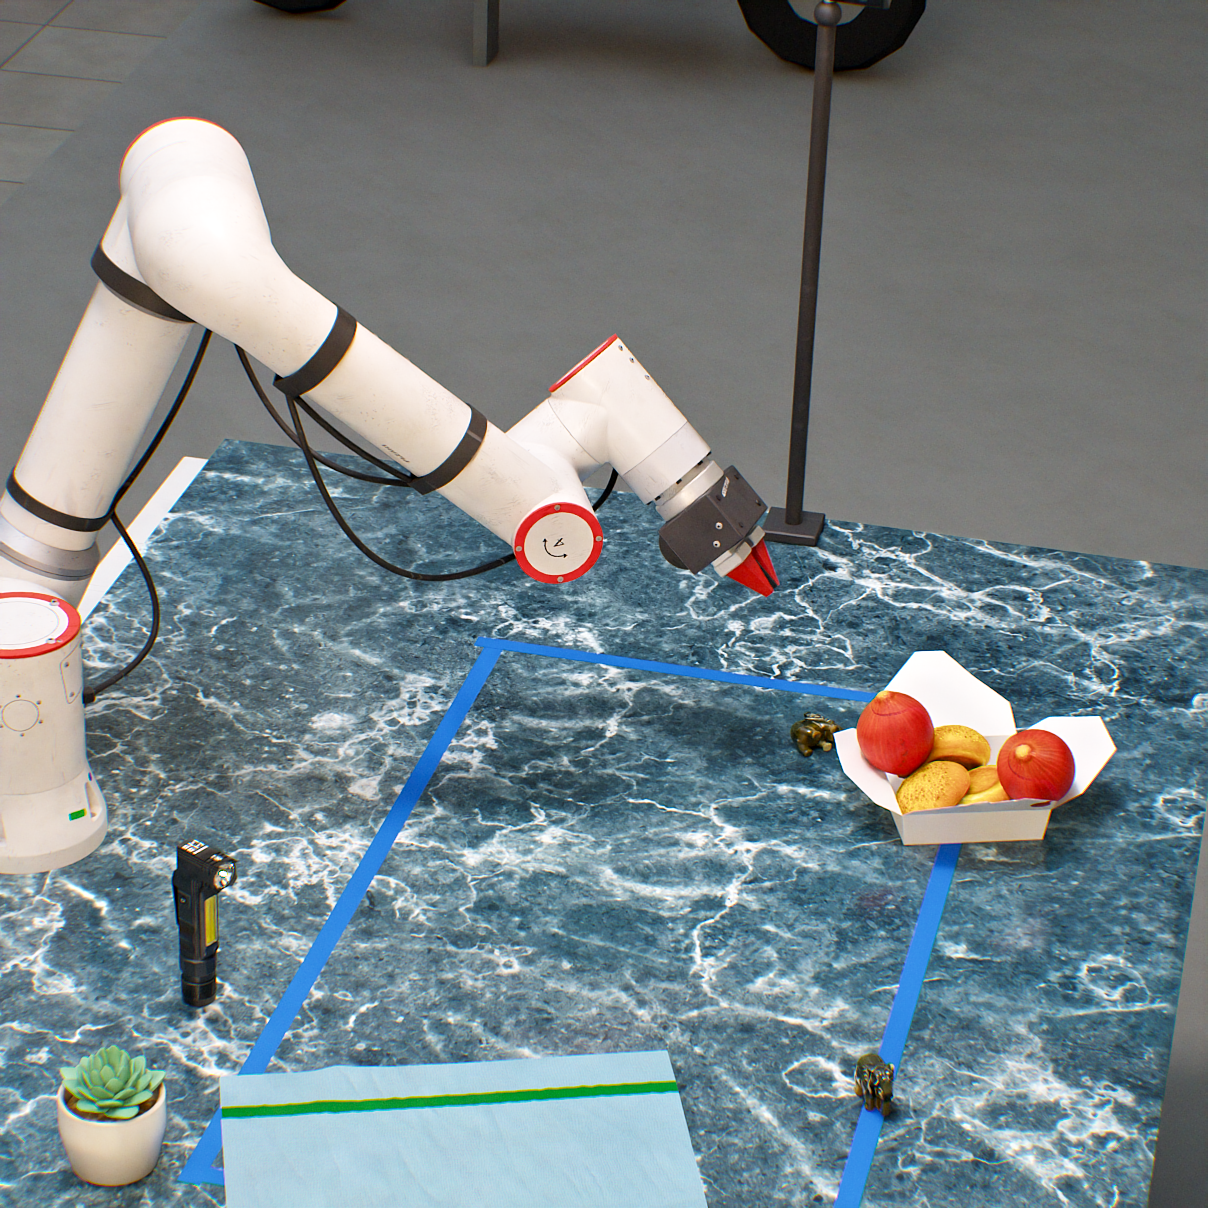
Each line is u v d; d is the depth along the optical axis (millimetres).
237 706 3290
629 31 7603
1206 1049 4265
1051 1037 2852
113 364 2994
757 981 2910
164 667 3352
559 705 3311
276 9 7657
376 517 3651
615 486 5600
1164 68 7502
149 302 2957
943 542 3642
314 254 6420
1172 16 7819
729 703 3326
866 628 3469
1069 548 5457
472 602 3490
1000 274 6443
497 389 5917
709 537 3087
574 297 6281
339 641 3409
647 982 2904
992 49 7576
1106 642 3459
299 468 3749
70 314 6139
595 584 3533
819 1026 2855
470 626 3445
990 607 3517
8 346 6009
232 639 3406
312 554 3571
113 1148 2609
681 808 3152
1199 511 5589
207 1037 2814
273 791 3155
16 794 2999
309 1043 2811
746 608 3498
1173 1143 4093
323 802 3141
